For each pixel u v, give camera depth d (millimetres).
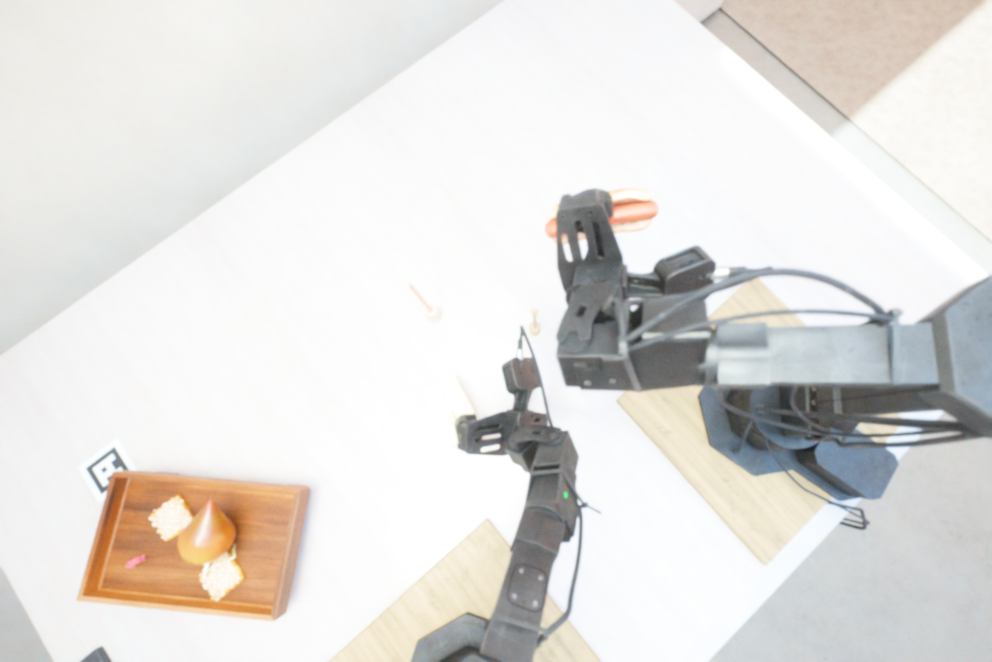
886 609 1314
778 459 633
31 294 800
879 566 1339
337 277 719
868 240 730
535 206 745
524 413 530
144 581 589
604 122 779
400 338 697
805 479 636
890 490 1385
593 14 828
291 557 585
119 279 720
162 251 730
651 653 603
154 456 660
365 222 740
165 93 703
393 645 593
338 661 589
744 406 593
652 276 339
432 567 617
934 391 249
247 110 811
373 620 612
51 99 616
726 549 630
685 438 649
